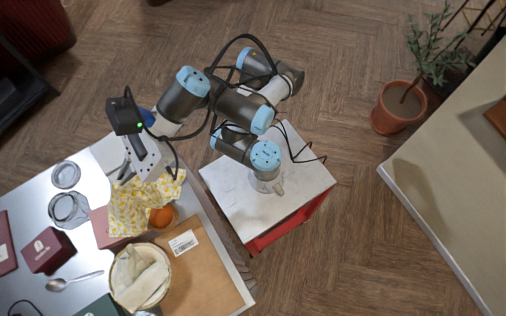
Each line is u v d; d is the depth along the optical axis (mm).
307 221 1753
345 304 1577
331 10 2392
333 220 1751
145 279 749
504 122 838
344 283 1618
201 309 779
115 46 2315
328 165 1882
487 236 1245
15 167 1939
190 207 889
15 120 2087
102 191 915
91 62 2264
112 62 2252
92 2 2541
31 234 867
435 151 1304
